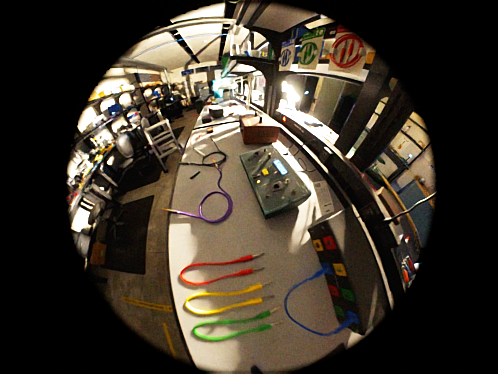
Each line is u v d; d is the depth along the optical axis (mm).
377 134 147
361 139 1635
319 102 2282
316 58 172
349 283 104
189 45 1197
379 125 145
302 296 162
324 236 192
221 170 398
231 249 237
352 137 272
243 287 182
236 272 200
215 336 93
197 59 2494
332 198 337
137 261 616
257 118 497
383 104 873
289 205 246
